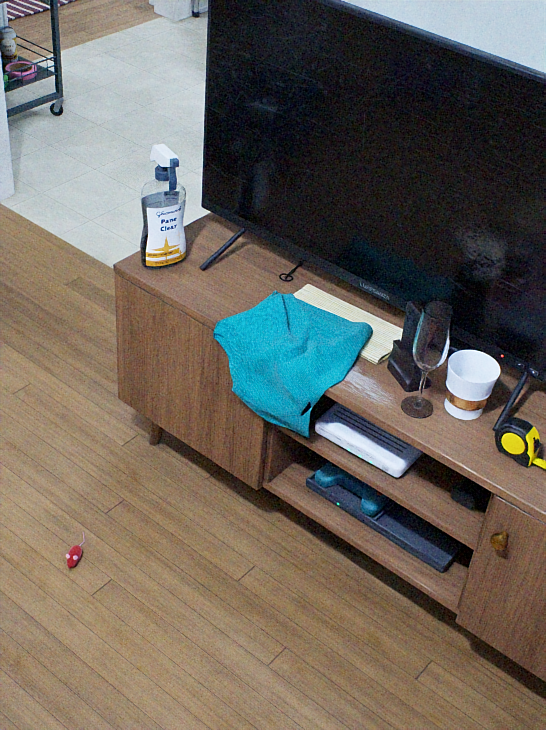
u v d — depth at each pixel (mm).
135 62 4091
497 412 1791
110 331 2724
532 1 1705
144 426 2448
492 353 1815
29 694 1870
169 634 1994
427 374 1859
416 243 1810
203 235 2167
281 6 1760
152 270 2051
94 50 4152
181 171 3429
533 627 1751
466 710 1914
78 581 2077
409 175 1751
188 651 1968
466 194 1693
